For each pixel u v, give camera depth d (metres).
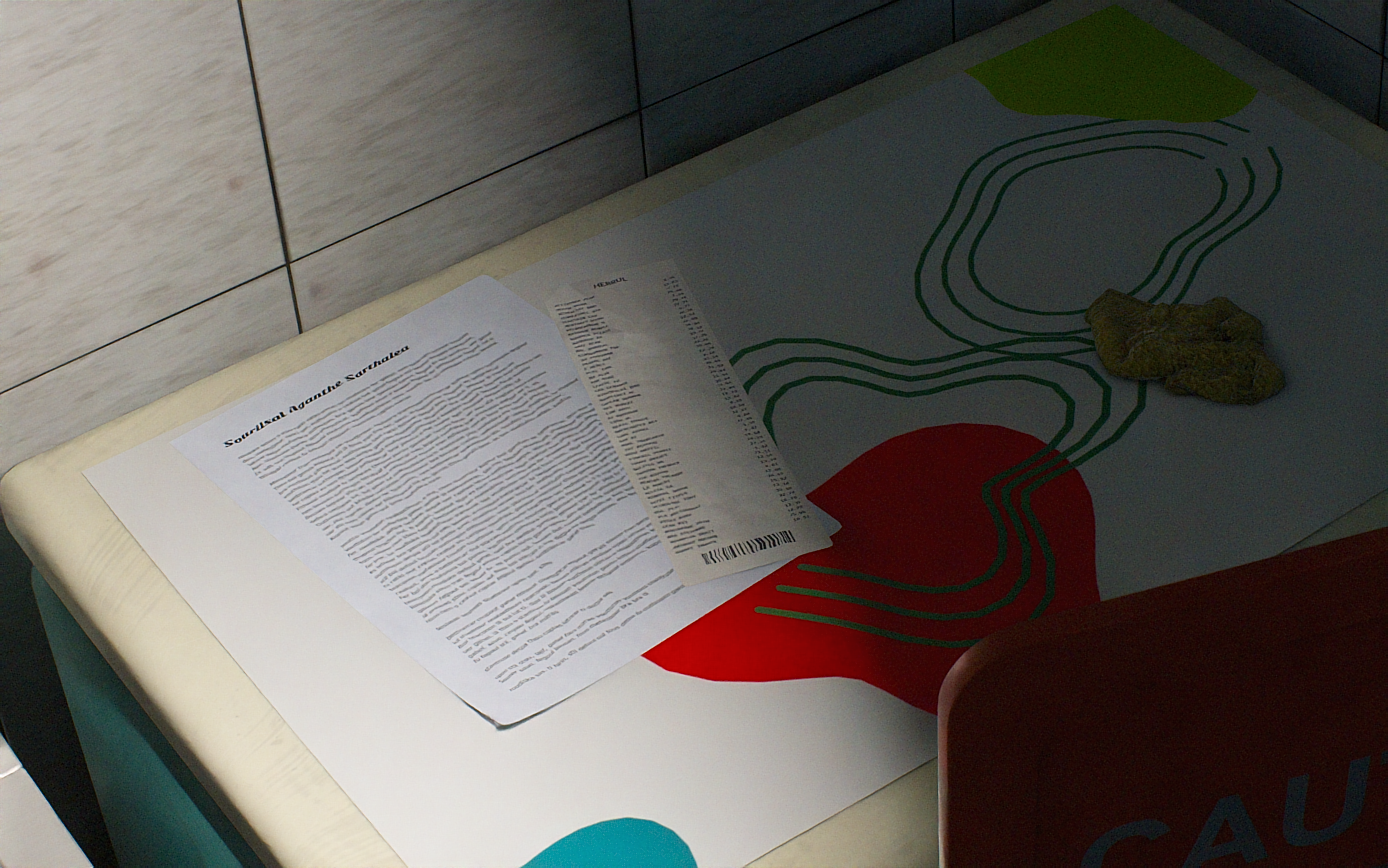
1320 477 1.379
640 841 1.226
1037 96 1.665
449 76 1.641
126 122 1.524
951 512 1.380
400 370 1.501
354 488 1.427
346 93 1.603
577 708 1.293
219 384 1.506
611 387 1.475
